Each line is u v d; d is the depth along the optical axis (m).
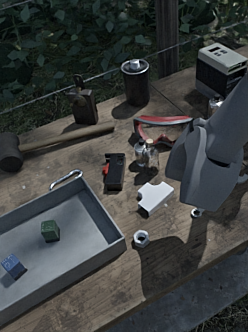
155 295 0.566
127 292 0.572
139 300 0.560
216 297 1.092
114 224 0.616
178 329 1.036
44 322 0.552
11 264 0.586
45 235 0.637
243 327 1.274
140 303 0.558
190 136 0.479
